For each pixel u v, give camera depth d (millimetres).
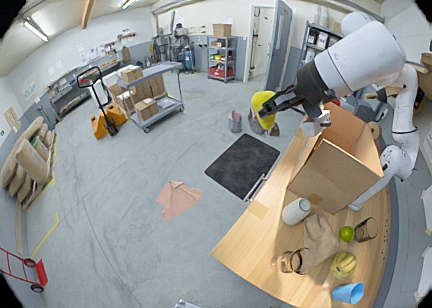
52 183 1283
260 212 429
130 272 841
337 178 315
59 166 1530
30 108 1491
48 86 1806
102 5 1321
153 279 841
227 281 884
